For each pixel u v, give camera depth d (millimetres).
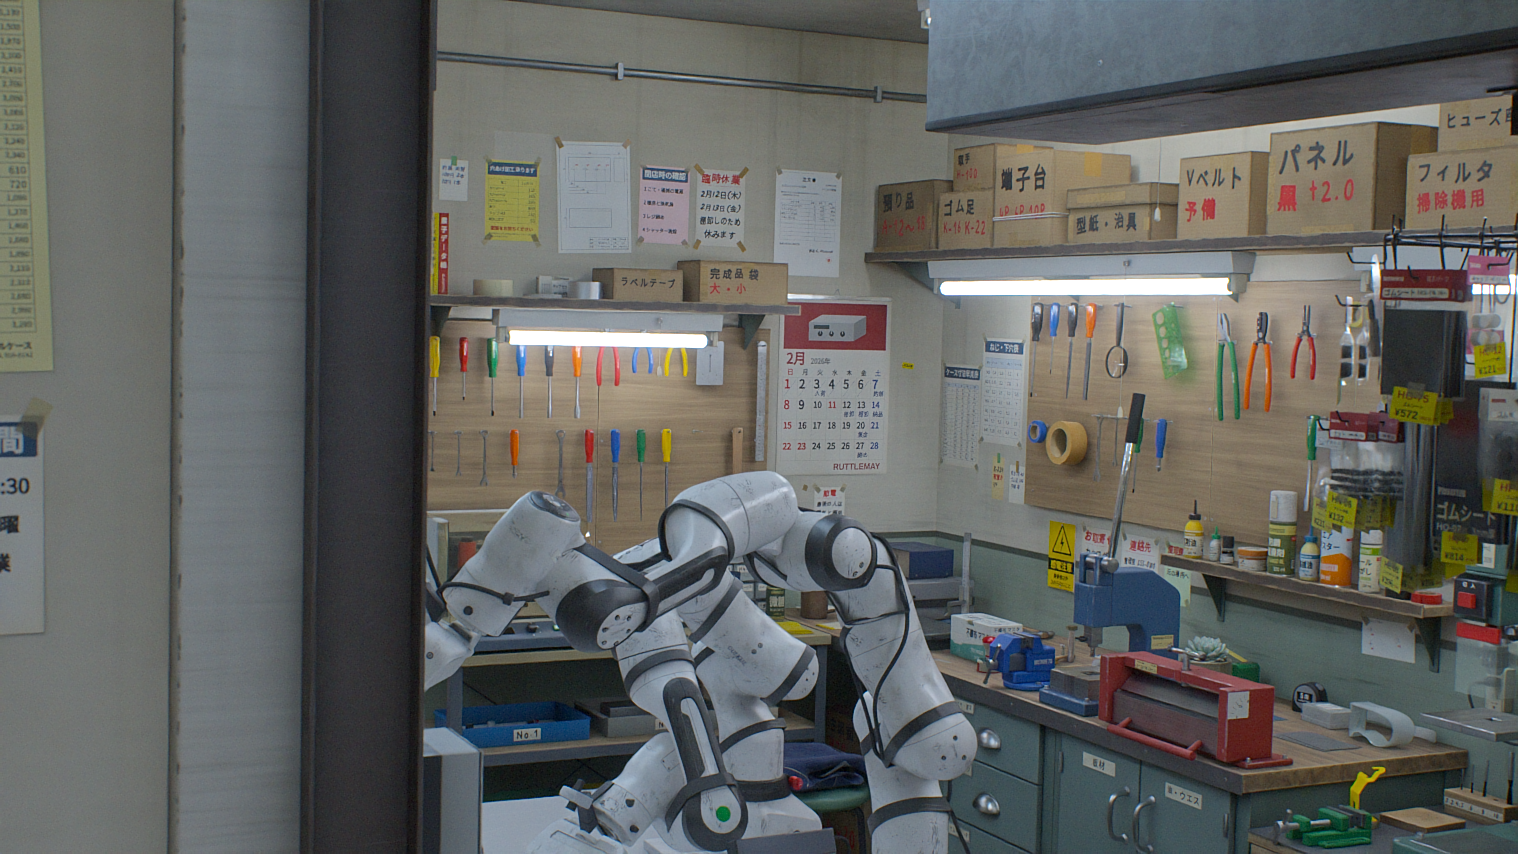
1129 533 4713
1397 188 3640
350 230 1327
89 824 1306
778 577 2579
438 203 4818
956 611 5184
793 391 5306
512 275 4919
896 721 2616
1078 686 3992
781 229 5258
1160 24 2123
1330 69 1879
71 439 1284
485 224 4877
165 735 1325
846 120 5330
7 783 1280
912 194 5183
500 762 4524
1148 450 4605
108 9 1278
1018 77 2380
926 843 2658
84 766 1302
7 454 1265
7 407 1265
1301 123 4153
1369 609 3971
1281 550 4075
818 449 5354
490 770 4978
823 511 5374
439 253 4650
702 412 5161
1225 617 4385
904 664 2622
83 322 1283
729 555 2446
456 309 4857
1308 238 3746
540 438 4956
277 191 1306
